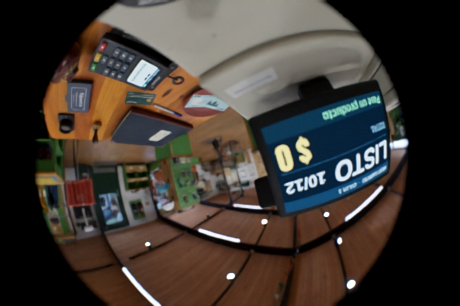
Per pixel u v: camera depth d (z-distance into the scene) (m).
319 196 0.114
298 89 0.124
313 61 0.076
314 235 2.240
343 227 1.520
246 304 0.983
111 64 0.113
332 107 0.085
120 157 2.984
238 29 0.057
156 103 0.335
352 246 0.924
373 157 0.070
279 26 0.051
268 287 1.303
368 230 0.823
